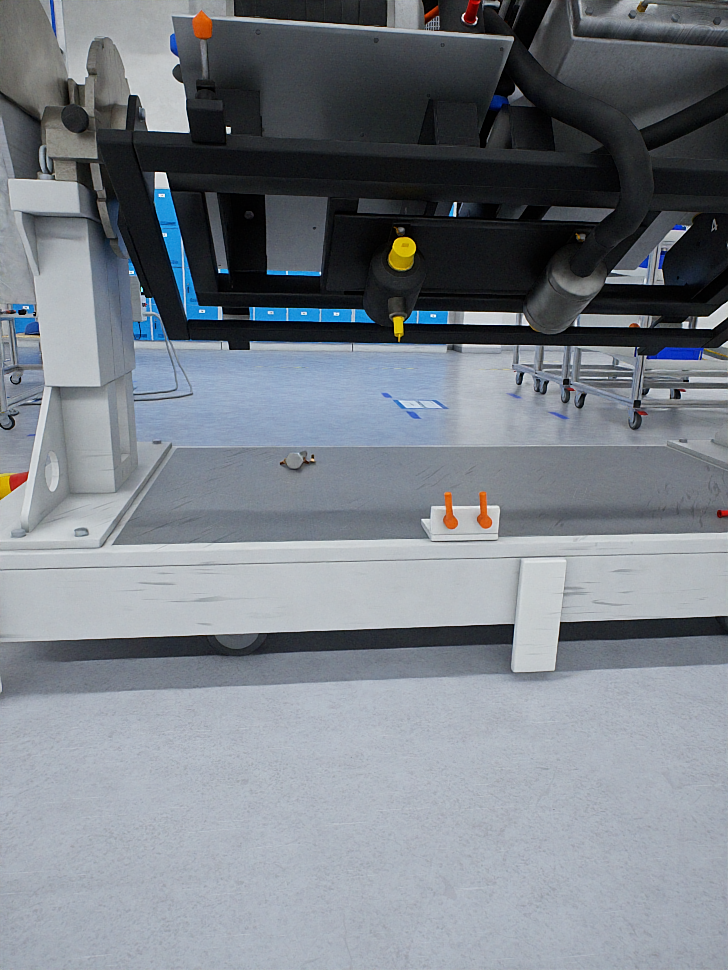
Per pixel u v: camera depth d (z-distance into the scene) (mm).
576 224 1236
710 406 3699
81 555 1102
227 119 1077
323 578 1164
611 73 1161
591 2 1066
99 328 1258
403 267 1208
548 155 1039
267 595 1160
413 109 1181
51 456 1275
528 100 1269
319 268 1652
